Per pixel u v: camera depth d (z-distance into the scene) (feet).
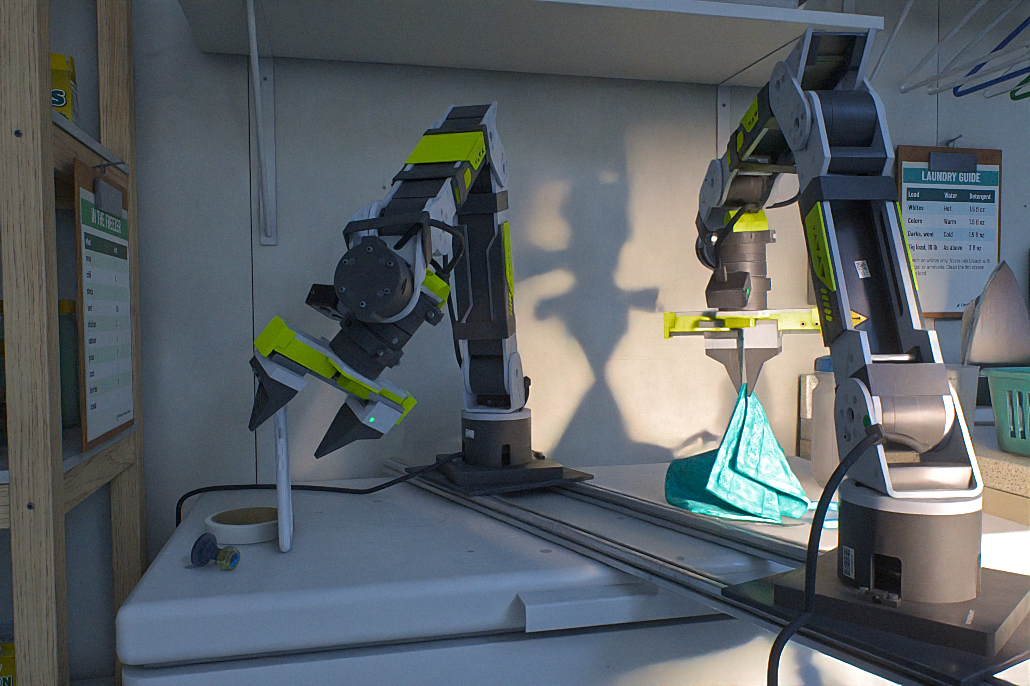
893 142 4.866
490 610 2.402
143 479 3.883
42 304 2.576
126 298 3.464
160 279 3.963
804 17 3.616
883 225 2.222
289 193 4.085
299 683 2.296
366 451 4.223
